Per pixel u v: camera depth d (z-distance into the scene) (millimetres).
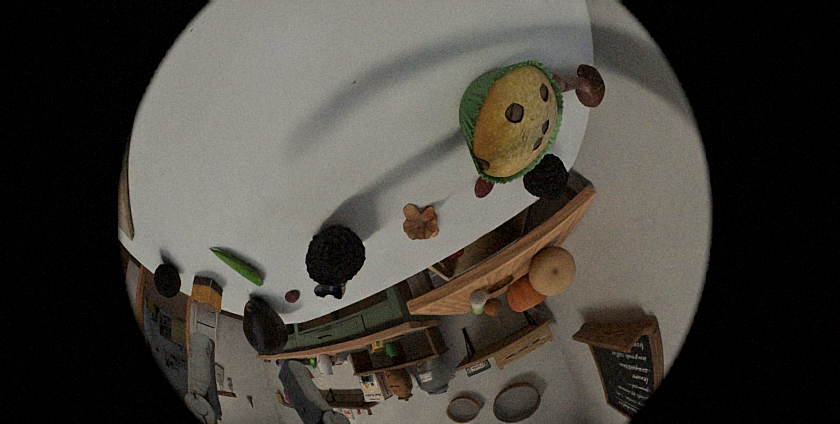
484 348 1021
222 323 1434
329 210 111
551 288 256
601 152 182
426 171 117
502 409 691
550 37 55
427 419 828
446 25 51
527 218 585
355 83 64
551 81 57
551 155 124
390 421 884
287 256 127
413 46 58
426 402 931
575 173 278
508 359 727
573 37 51
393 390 881
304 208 102
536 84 52
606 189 205
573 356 550
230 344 1339
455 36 57
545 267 271
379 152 95
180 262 69
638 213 137
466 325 1182
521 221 612
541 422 461
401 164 106
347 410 938
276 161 74
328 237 96
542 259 281
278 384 1385
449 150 110
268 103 52
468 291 295
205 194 60
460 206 158
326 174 92
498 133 66
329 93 63
